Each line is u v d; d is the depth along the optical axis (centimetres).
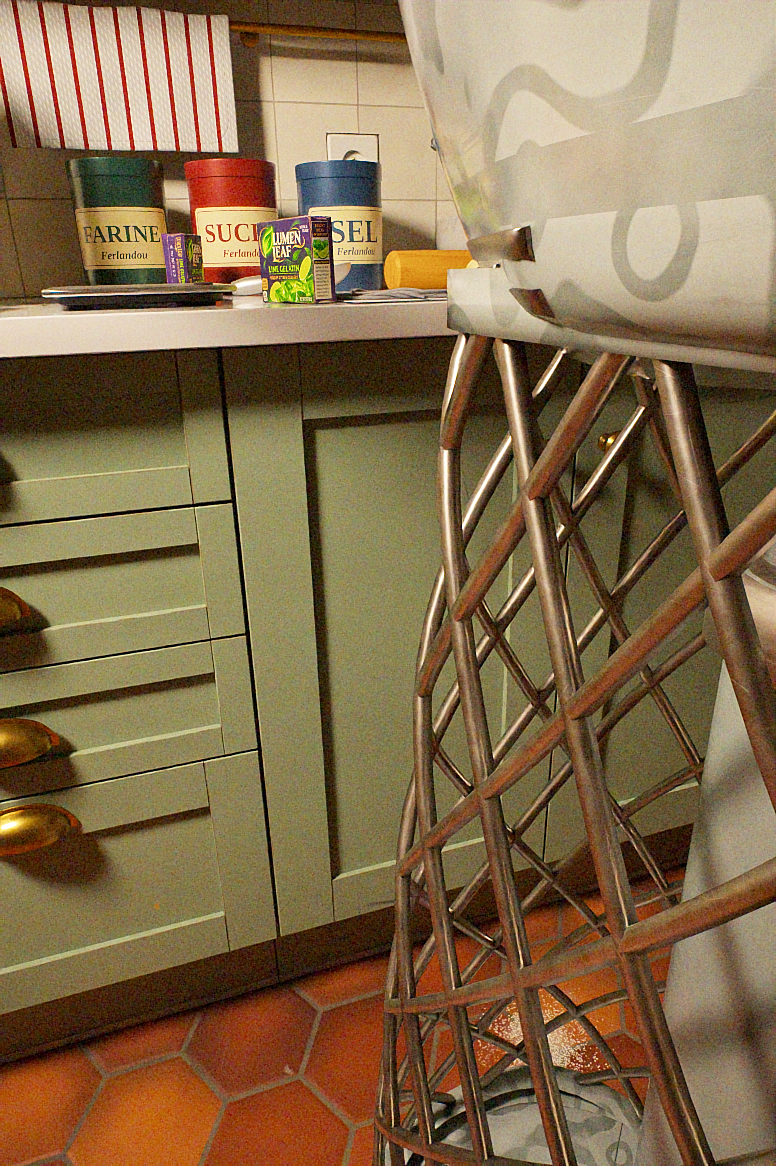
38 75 96.8
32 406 64.5
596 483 39.8
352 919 106.2
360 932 107.6
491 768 29.6
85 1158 85.3
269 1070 94.2
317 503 75.8
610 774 103.8
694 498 17.9
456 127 23.7
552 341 21.7
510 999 65.1
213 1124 88.4
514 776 27.4
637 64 14.9
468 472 79.9
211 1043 97.7
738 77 13.0
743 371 17.8
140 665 75.3
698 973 28.3
